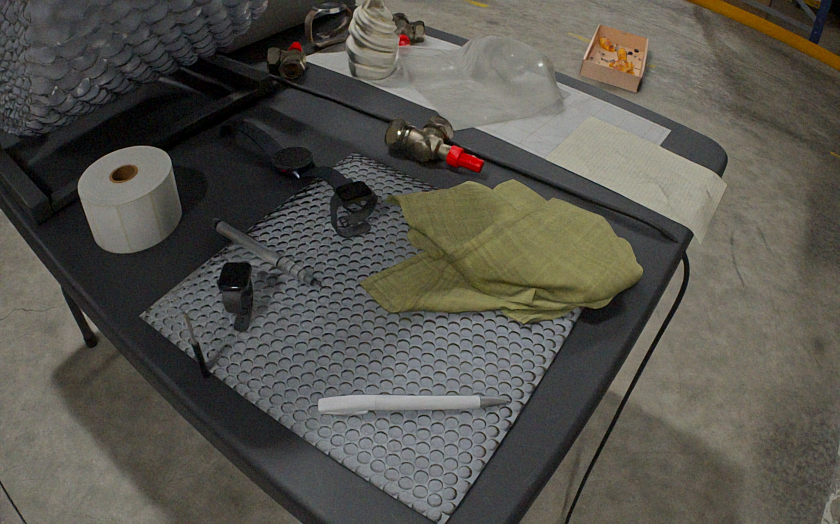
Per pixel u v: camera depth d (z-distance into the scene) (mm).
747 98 2496
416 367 459
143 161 535
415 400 419
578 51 2617
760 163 2044
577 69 2456
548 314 497
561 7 3103
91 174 518
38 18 347
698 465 1116
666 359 1323
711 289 1506
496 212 564
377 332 481
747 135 2203
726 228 1713
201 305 488
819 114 2528
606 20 3028
